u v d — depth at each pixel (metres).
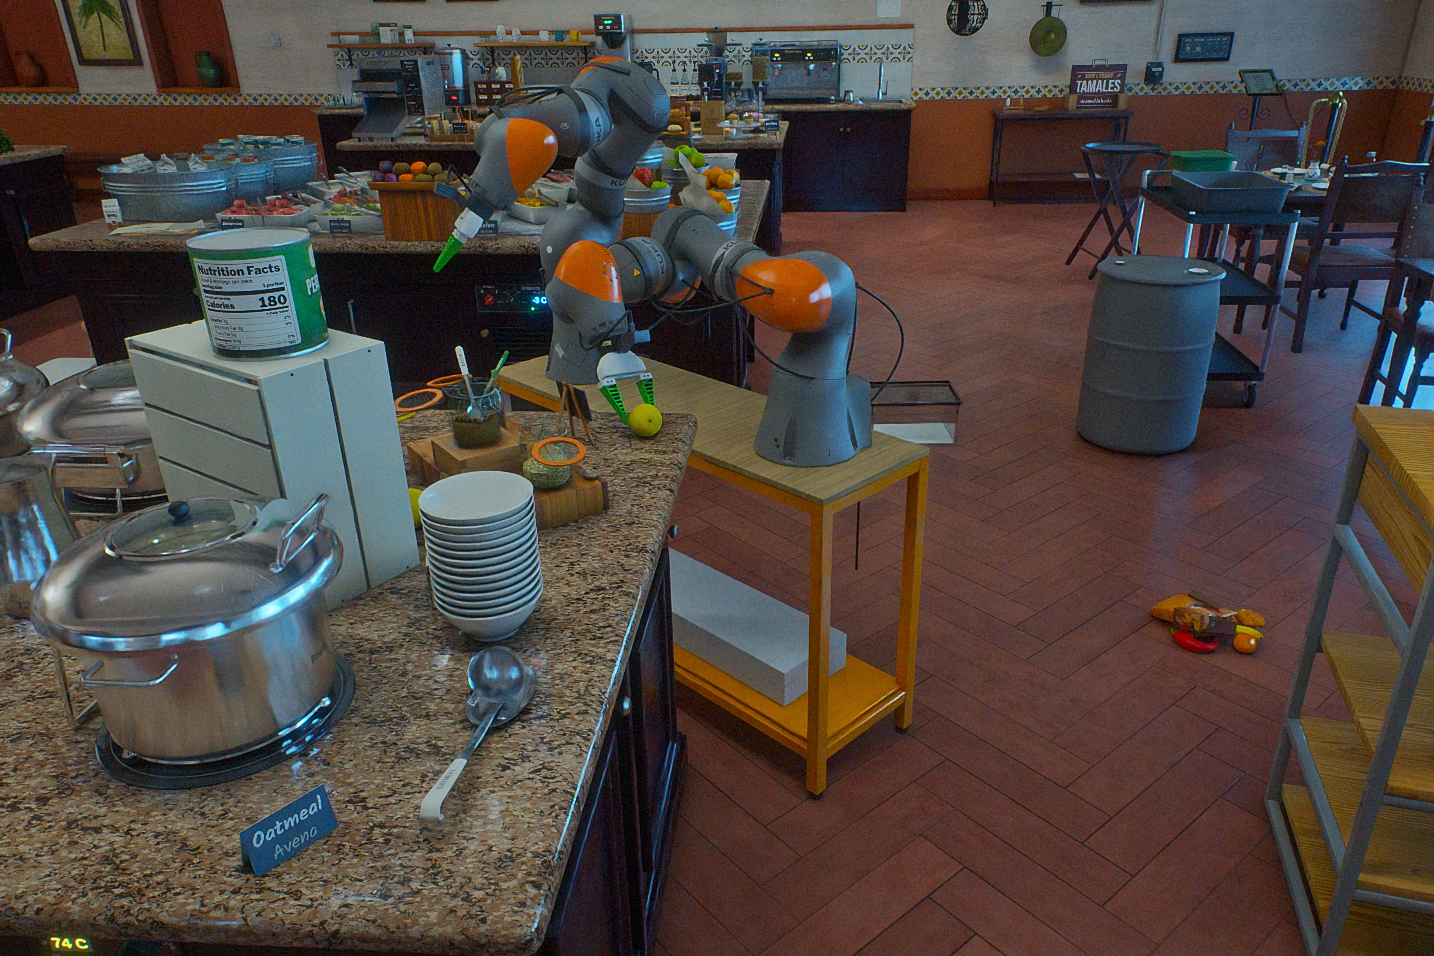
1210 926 2.109
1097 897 2.177
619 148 2.501
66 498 1.877
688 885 2.221
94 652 1.081
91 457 1.763
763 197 4.758
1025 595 3.279
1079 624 3.122
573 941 1.448
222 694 1.159
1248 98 9.321
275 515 1.233
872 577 3.397
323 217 4.124
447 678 1.355
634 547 1.674
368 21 9.679
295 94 10.007
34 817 1.140
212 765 1.203
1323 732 2.258
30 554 1.476
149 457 1.817
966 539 3.627
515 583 1.381
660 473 1.940
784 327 2.150
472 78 9.795
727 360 4.115
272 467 1.398
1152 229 8.413
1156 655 2.969
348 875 1.051
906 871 2.247
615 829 1.681
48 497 1.485
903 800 2.445
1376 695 2.016
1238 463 4.178
